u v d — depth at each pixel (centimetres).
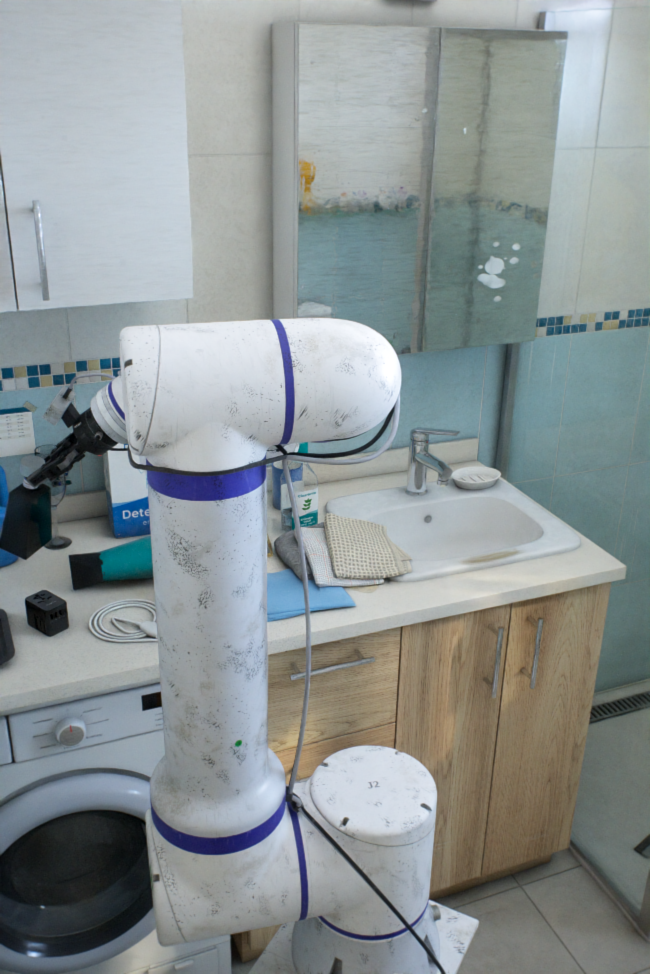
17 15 150.2
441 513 222.5
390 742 194.5
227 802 104.1
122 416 151.1
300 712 182.2
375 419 91.3
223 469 87.7
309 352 86.5
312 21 190.6
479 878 232.4
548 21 206.8
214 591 92.8
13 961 175.3
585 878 235.9
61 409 152.9
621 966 213.0
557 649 202.4
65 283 168.9
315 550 187.9
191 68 185.5
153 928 185.6
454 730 200.2
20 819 163.9
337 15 192.0
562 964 213.2
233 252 202.9
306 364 86.2
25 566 192.3
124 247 170.3
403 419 235.6
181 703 99.3
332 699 184.0
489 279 211.8
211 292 204.5
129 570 183.2
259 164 197.7
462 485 226.2
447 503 222.2
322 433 89.9
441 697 195.0
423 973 121.2
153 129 164.4
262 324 88.2
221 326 87.3
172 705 100.4
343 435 91.8
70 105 158.1
